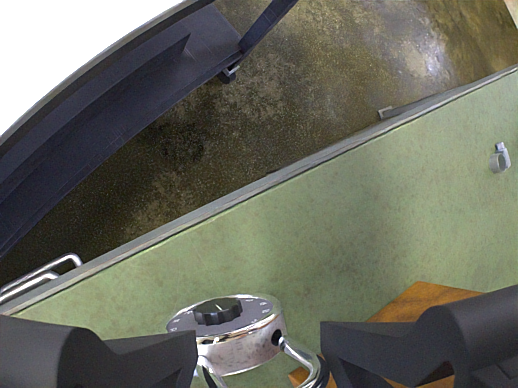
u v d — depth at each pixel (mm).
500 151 245
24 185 612
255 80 1039
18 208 605
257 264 173
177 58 737
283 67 1074
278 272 177
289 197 181
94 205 866
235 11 1023
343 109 1147
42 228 810
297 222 182
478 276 238
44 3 219
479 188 240
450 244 224
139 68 617
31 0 214
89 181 863
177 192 949
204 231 165
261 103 1044
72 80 241
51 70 224
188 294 161
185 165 959
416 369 53
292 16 1095
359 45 1189
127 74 602
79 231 849
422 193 215
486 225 242
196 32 753
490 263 245
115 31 243
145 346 72
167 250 158
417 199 213
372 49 1210
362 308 195
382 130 205
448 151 226
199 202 969
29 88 218
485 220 242
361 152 198
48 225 817
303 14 1111
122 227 892
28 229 626
